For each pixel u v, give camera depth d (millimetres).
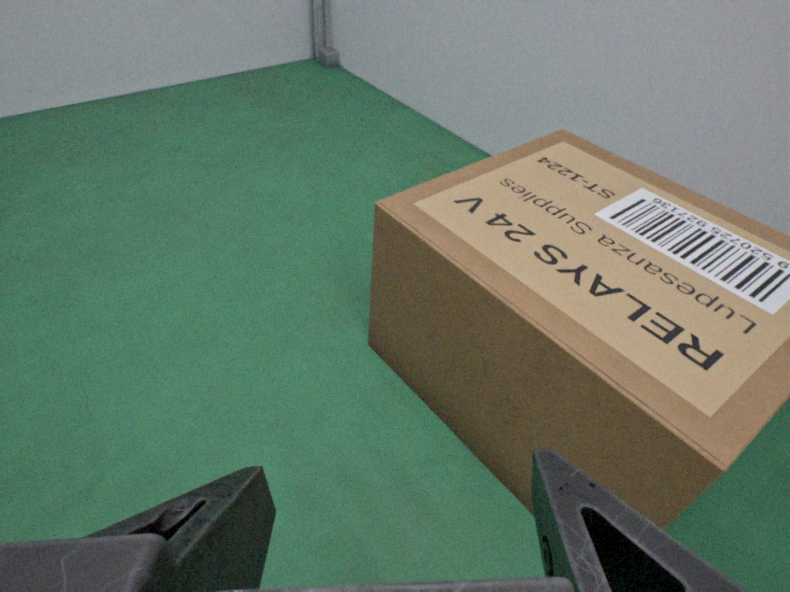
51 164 684
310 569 342
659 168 572
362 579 340
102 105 816
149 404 427
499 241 348
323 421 424
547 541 108
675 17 504
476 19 692
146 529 94
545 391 309
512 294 311
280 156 732
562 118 645
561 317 299
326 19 952
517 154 439
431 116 838
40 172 669
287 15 935
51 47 755
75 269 540
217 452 399
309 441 410
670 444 252
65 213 609
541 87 652
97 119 782
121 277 535
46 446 396
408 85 854
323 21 958
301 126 802
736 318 305
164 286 529
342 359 472
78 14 752
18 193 633
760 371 277
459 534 364
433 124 831
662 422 251
